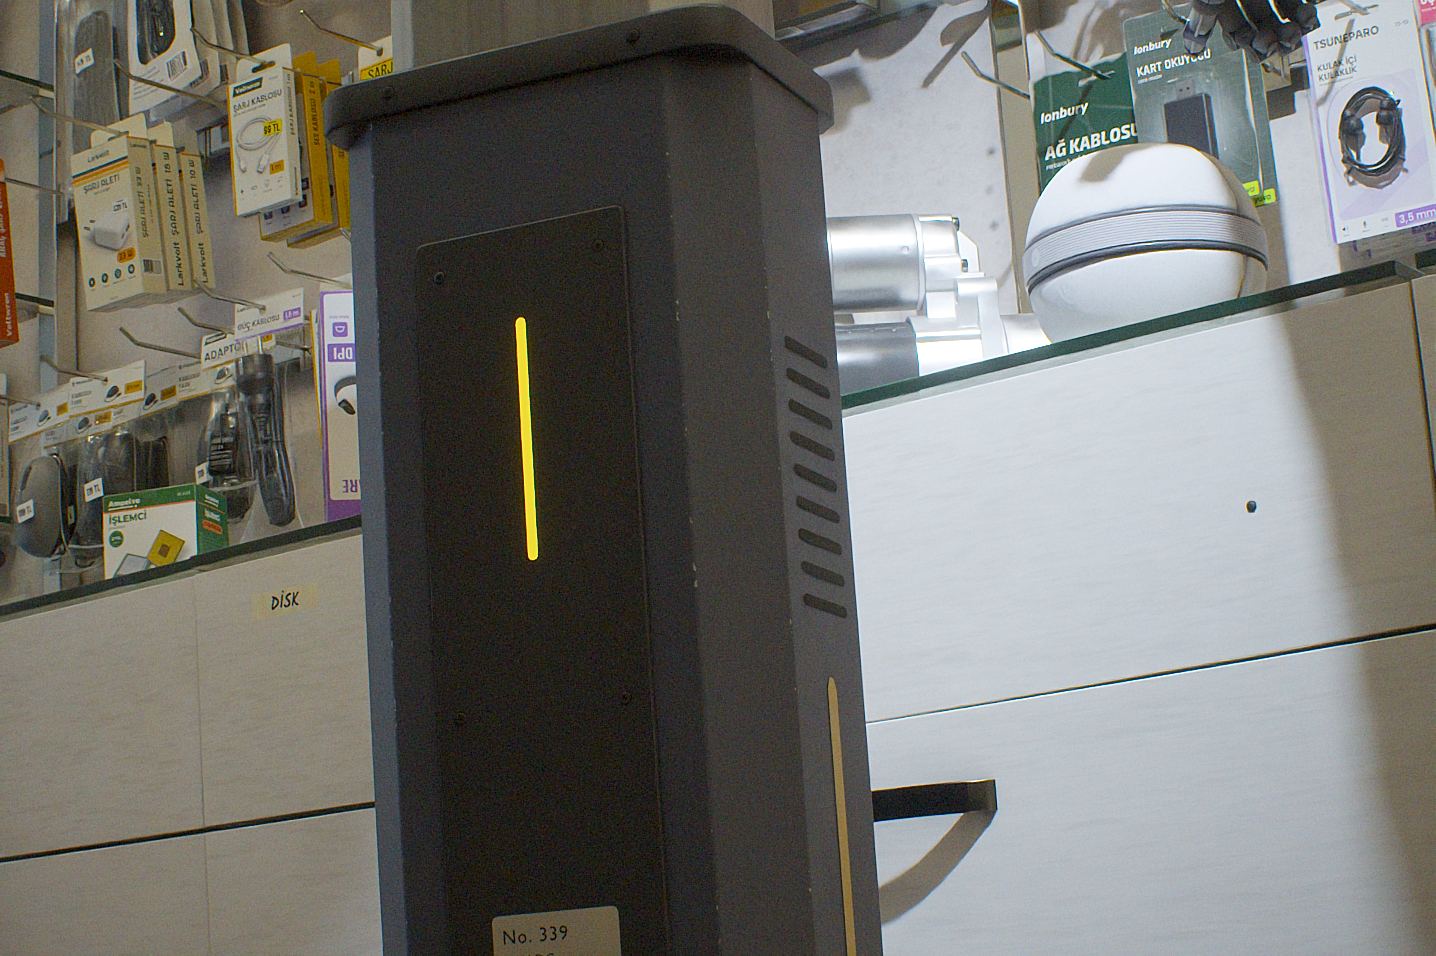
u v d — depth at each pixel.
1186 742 1.631
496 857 0.942
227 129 2.839
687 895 0.916
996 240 2.287
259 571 2.127
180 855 2.146
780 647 0.940
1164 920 1.622
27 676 2.286
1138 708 1.652
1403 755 1.552
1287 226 2.128
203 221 2.797
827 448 0.998
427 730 0.963
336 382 2.149
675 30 0.971
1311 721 1.587
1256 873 1.593
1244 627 1.626
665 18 0.973
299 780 2.072
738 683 0.931
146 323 2.908
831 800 0.953
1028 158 2.242
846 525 1.005
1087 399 1.710
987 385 1.755
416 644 0.971
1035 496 1.724
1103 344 1.704
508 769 0.946
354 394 2.150
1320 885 1.569
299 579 2.099
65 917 2.220
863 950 0.959
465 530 0.969
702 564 0.936
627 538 0.944
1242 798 1.605
